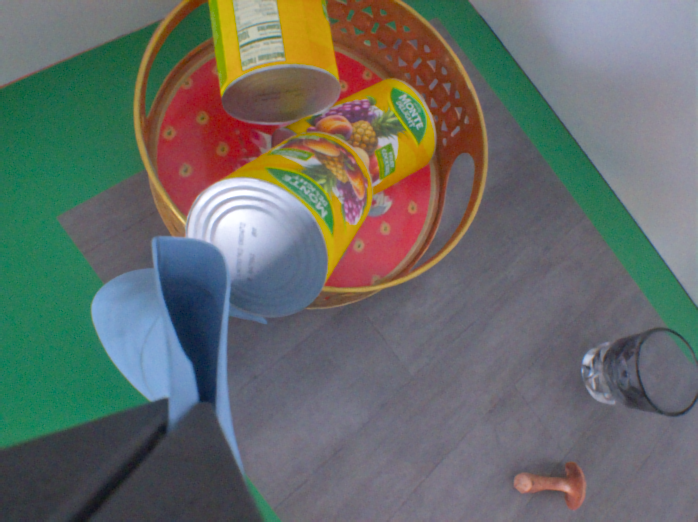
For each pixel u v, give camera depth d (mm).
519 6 472
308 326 372
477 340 415
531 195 472
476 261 434
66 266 330
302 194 223
